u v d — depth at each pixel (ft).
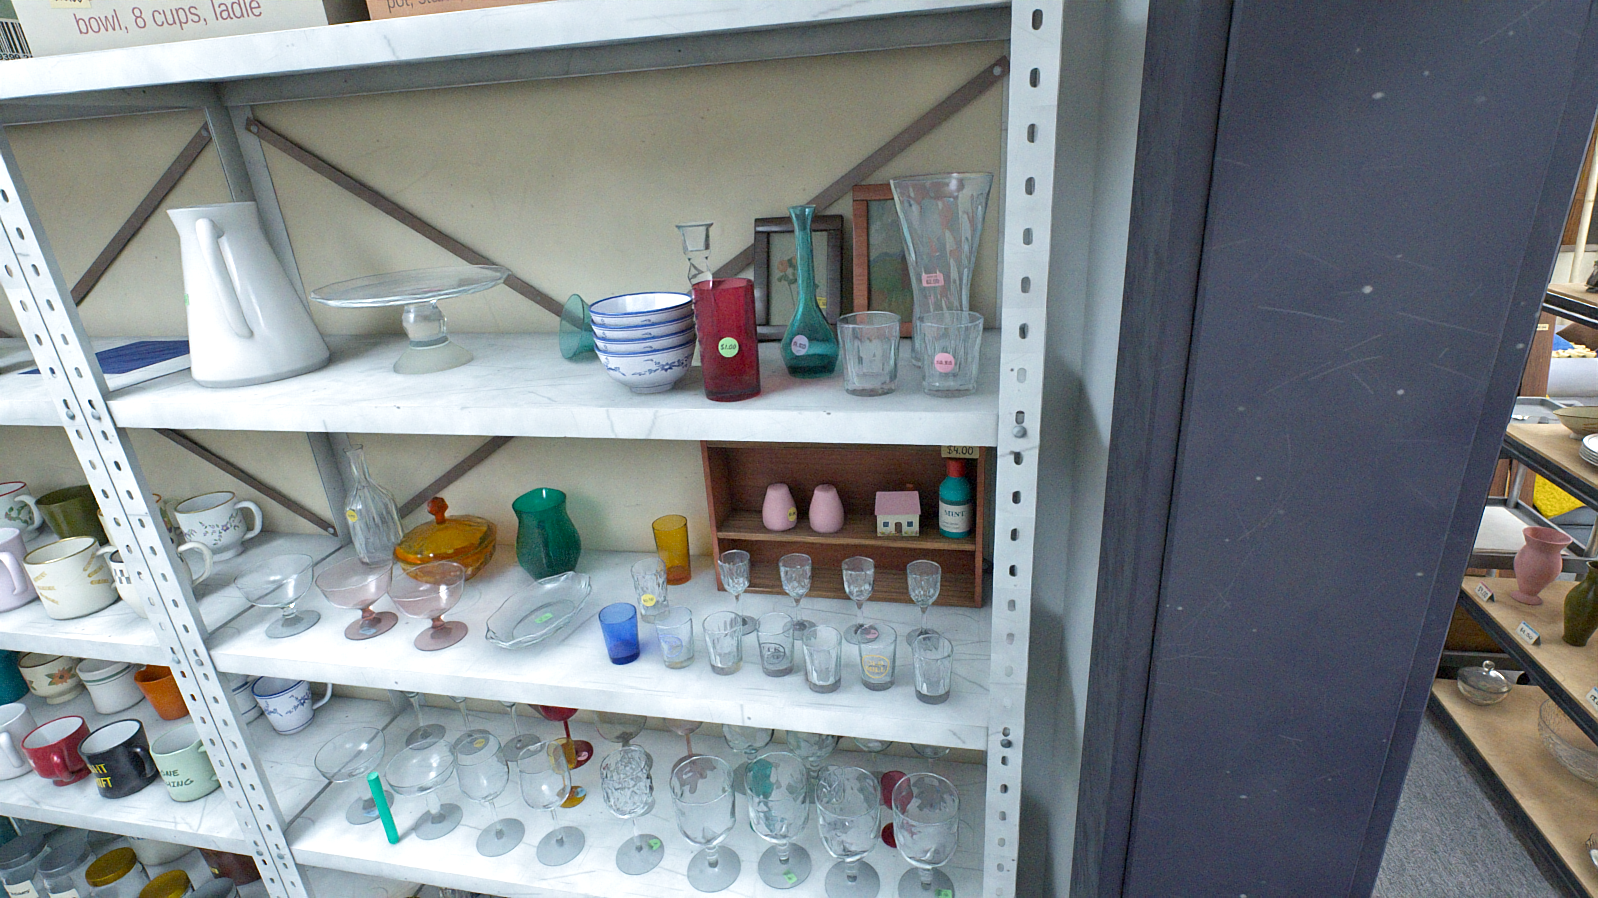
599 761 4.263
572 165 3.344
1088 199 3.029
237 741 3.602
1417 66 1.272
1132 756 1.906
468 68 3.237
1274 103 1.331
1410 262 1.377
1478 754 7.208
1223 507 1.609
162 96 3.274
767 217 3.256
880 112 3.015
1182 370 1.544
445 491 4.147
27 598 3.890
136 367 3.482
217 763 3.697
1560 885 6.289
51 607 3.700
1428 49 1.261
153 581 3.309
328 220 3.687
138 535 3.223
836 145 3.093
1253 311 1.459
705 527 3.893
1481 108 1.275
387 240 3.662
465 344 3.523
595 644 3.300
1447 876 6.420
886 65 2.950
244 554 4.264
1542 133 1.271
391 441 4.097
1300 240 1.400
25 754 4.218
